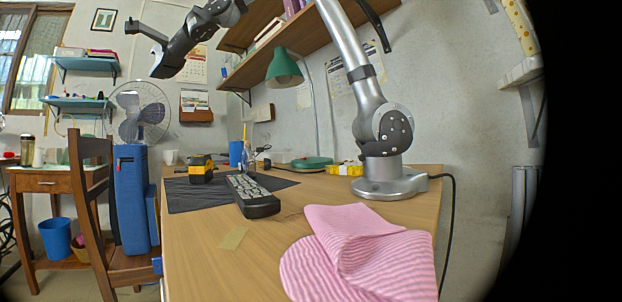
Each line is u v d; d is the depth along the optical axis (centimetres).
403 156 34.9
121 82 111.0
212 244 13.6
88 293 46.5
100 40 105.1
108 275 31.0
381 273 5.9
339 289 6.7
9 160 44.8
